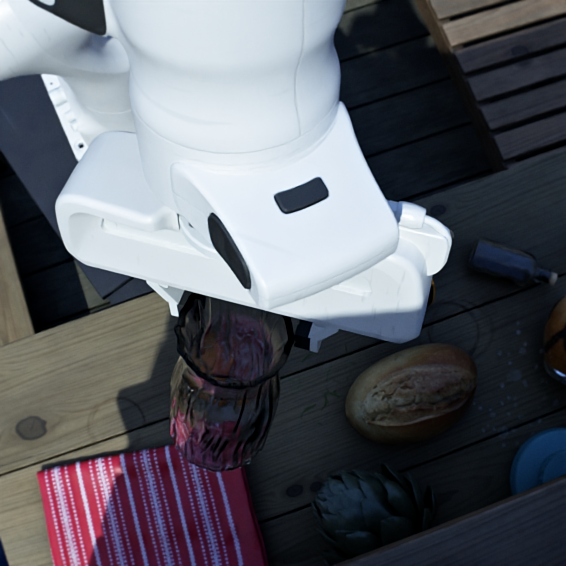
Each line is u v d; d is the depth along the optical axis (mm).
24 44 668
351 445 888
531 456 779
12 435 895
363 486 793
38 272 1846
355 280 395
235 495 859
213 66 271
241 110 293
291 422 894
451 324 915
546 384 898
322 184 316
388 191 1870
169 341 915
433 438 888
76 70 746
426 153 1888
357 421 850
